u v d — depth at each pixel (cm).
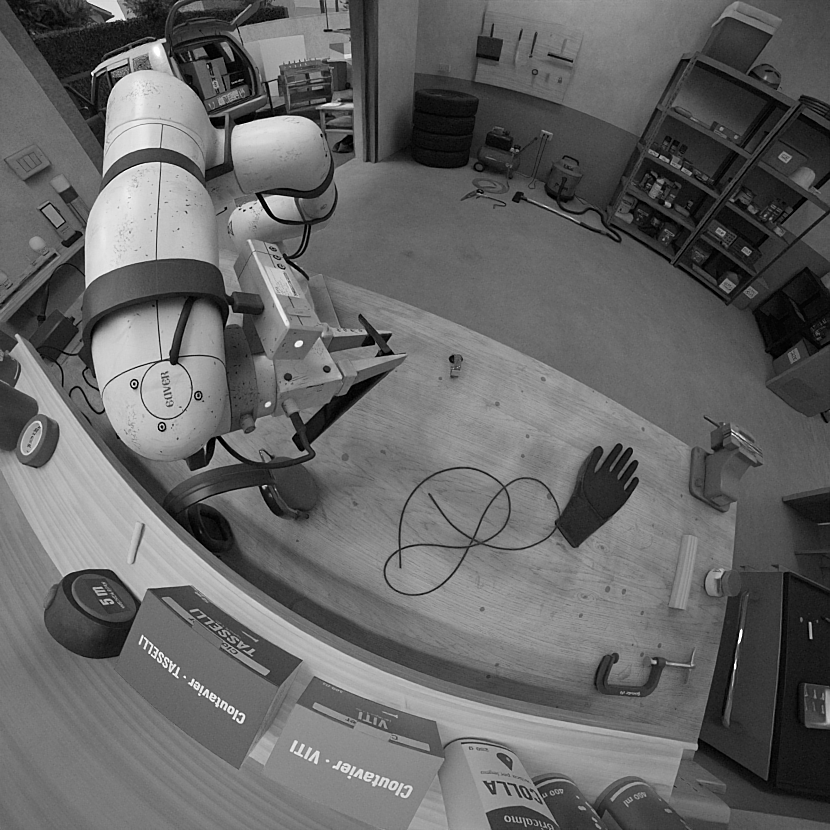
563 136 227.0
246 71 292.8
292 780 9.7
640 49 125.5
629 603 42.9
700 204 200.1
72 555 17.1
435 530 49.0
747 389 182.7
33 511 17.9
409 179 259.3
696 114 141.2
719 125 127.8
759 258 180.7
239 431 53.9
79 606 11.3
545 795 11.0
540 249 220.2
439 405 58.1
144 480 47.8
